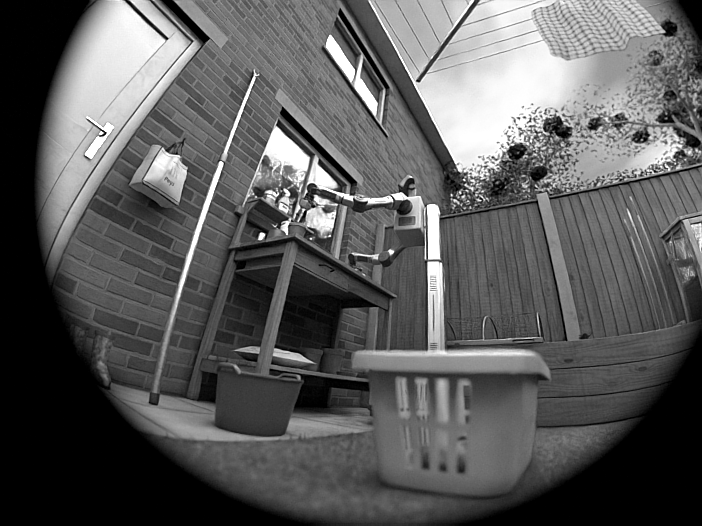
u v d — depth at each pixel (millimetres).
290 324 2091
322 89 3171
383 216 3782
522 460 521
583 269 2319
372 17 4441
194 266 1584
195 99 1805
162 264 1432
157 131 1549
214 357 1383
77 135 1241
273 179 3811
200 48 1952
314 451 728
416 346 2626
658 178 2372
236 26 2234
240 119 2106
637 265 2125
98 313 1112
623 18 984
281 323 2023
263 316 1908
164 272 1431
